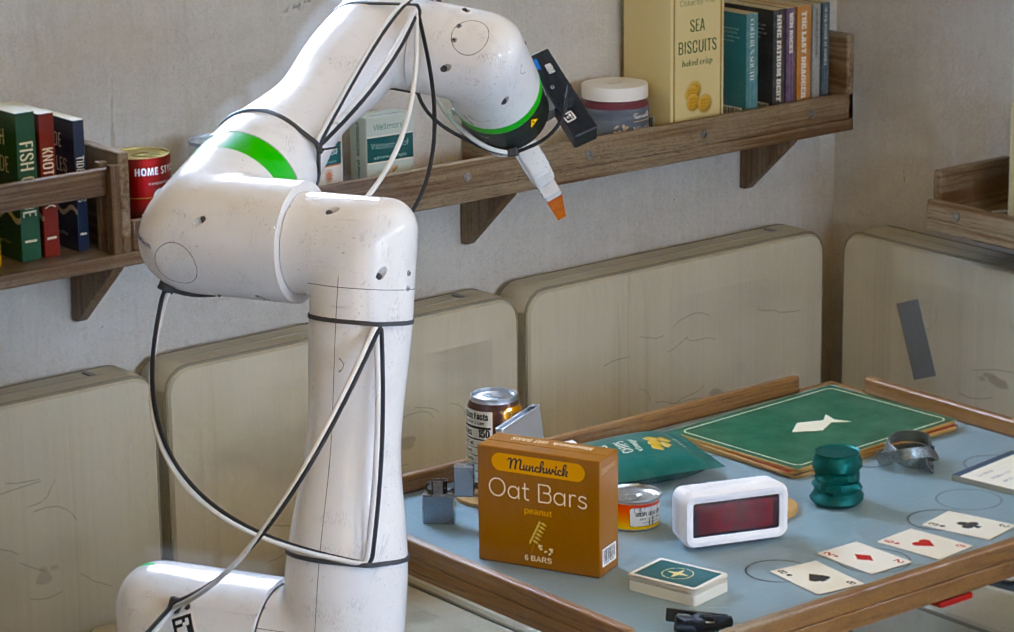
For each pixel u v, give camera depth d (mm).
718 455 3707
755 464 3653
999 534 3405
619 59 4459
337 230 2940
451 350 4245
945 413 3844
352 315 2938
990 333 4451
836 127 4556
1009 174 4338
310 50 3272
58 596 3911
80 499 3903
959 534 3407
